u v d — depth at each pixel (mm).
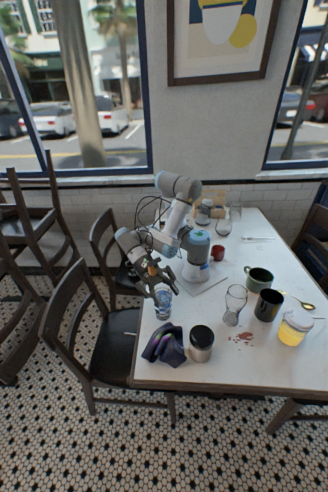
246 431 1085
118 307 1760
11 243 1187
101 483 972
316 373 607
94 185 1531
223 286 892
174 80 1132
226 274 949
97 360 961
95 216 1684
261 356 651
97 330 1596
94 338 1543
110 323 1116
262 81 1131
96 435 1103
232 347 678
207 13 996
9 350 1506
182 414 1152
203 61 1089
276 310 687
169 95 1190
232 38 1037
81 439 1095
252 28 1015
